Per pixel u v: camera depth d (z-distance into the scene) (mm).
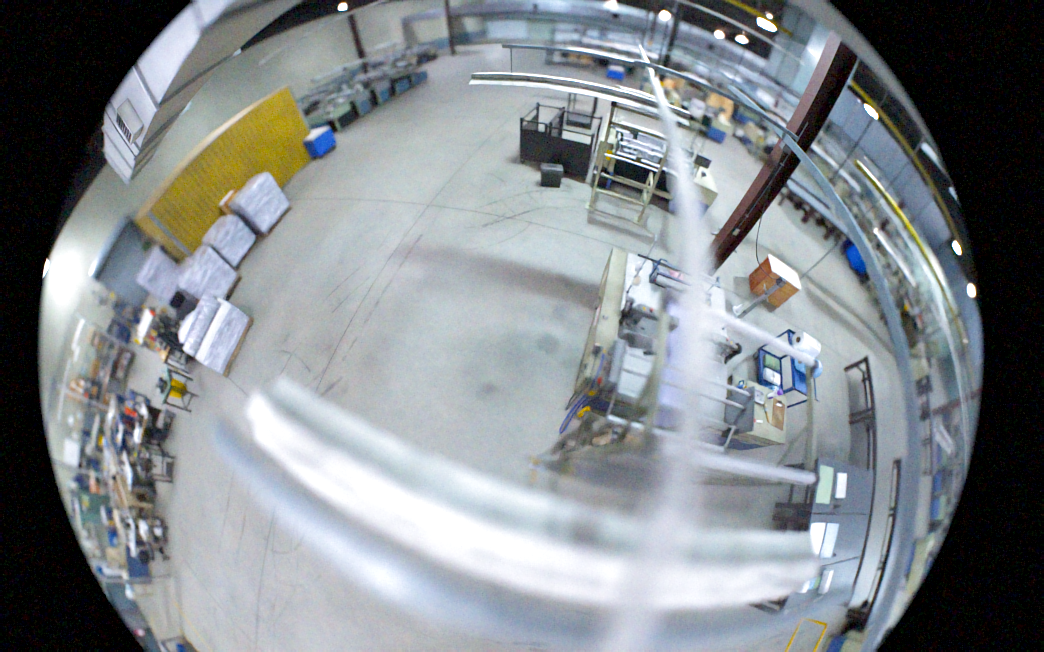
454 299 3652
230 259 3966
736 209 2543
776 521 2271
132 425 2543
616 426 2979
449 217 4299
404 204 4516
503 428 3006
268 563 2165
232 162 3464
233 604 1674
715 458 949
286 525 2444
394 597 2203
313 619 1910
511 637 2027
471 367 3284
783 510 2314
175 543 1819
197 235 3394
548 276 3771
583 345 3368
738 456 2723
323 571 2250
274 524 2425
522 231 4120
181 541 1891
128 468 1599
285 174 5241
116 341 2618
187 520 2124
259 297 3865
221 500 2431
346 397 3148
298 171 5617
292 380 3235
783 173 1699
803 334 2232
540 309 3568
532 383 3198
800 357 1124
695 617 1911
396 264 3932
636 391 2222
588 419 3022
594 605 2165
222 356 3096
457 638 2011
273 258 4241
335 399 3137
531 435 2971
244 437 2875
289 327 3575
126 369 3324
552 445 2923
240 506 2450
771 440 1959
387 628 2007
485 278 3773
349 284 3828
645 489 341
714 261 3374
